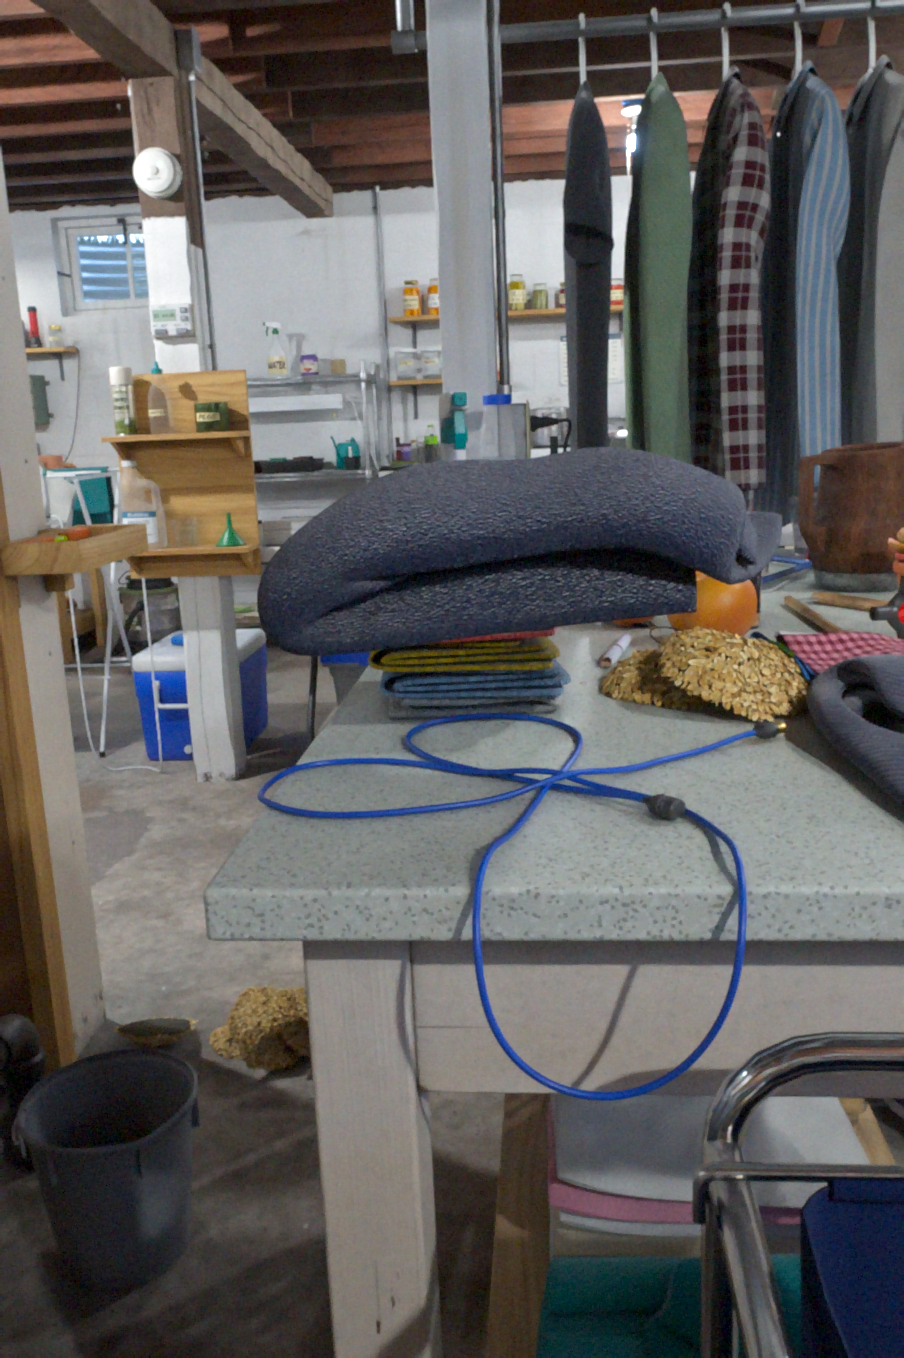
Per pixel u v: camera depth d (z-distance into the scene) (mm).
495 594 588
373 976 624
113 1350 1410
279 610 580
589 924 563
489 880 574
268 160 4272
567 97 4164
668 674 875
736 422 1783
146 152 3193
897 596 1054
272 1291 1495
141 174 3205
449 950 628
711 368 1959
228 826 3243
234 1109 1898
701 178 1945
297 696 4755
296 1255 1558
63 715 2047
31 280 5704
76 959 2079
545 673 885
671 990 622
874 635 982
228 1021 2066
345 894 571
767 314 2086
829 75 4073
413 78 3822
